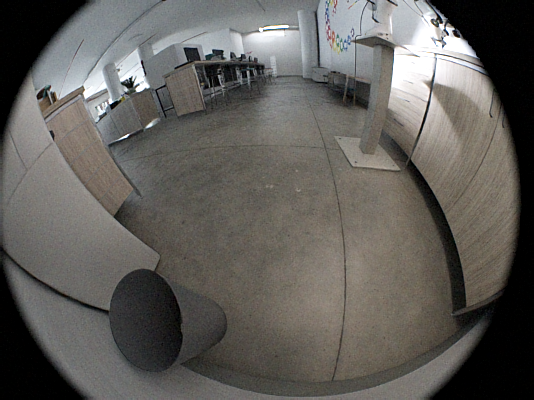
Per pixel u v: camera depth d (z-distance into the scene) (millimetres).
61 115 195
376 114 660
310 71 5495
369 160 840
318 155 941
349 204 647
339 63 2746
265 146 1091
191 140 1424
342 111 1649
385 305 323
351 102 2110
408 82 443
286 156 967
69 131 282
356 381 149
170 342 265
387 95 538
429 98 333
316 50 4544
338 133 1159
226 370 262
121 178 707
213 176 921
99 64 2144
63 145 268
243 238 610
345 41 1842
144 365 110
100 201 564
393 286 358
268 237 599
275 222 642
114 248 337
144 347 173
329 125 1293
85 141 404
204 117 2031
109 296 274
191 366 225
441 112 280
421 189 619
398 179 707
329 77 2425
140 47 3217
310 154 957
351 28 1288
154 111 2635
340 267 468
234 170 931
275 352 309
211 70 2243
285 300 428
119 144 2647
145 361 126
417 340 158
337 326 331
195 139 1420
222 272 520
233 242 602
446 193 356
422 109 434
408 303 286
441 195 396
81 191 222
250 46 7238
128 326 189
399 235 484
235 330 372
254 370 268
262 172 881
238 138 1254
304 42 4348
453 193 302
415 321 221
